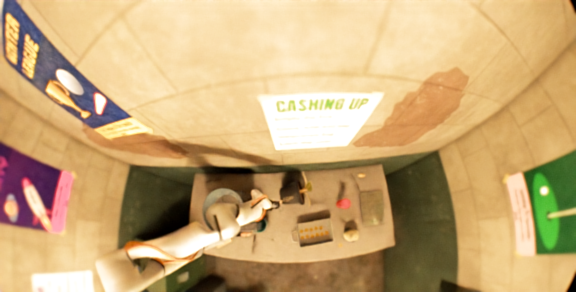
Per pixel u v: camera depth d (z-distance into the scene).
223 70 0.229
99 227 0.450
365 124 0.404
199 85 0.254
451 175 0.547
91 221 0.403
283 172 0.918
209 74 0.233
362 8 0.126
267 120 0.381
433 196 0.687
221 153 0.603
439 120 0.356
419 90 0.248
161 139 0.462
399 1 0.101
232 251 0.707
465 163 0.443
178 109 0.315
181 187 1.543
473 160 0.386
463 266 0.259
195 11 0.126
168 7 0.109
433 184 0.704
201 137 0.461
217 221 0.308
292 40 0.184
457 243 0.374
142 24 0.115
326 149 0.584
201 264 1.046
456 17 0.076
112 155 0.663
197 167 0.831
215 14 0.137
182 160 0.703
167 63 0.192
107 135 0.396
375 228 0.685
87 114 0.246
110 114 0.279
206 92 0.274
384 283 0.974
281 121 0.387
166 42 0.156
